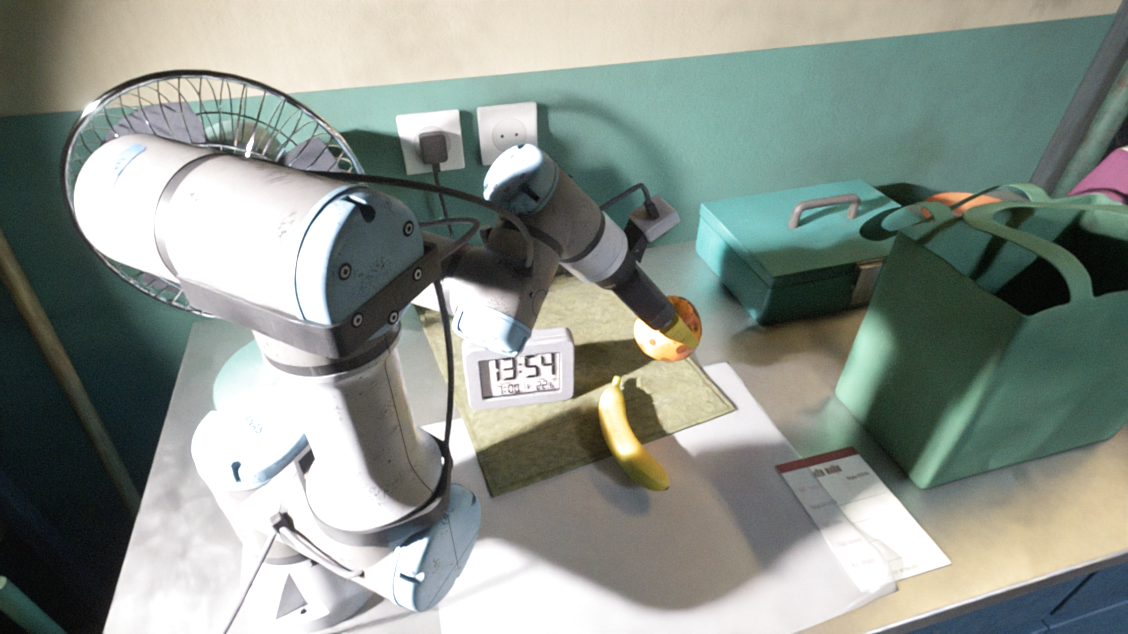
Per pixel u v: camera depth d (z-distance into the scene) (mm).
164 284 629
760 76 952
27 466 1007
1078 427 679
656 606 568
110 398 973
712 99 953
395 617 562
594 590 580
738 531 629
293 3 726
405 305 317
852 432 731
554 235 495
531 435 723
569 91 881
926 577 591
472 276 484
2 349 878
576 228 518
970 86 1079
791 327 885
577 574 593
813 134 1046
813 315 902
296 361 309
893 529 627
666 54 890
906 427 669
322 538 432
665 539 622
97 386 954
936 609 567
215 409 764
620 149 960
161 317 915
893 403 682
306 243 265
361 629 554
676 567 598
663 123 954
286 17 732
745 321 897
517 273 479
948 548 614
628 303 594
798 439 723
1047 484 674
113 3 681
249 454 449
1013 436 645
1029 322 522
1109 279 695
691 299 939
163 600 576
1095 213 697
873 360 698
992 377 560
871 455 705
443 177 905
